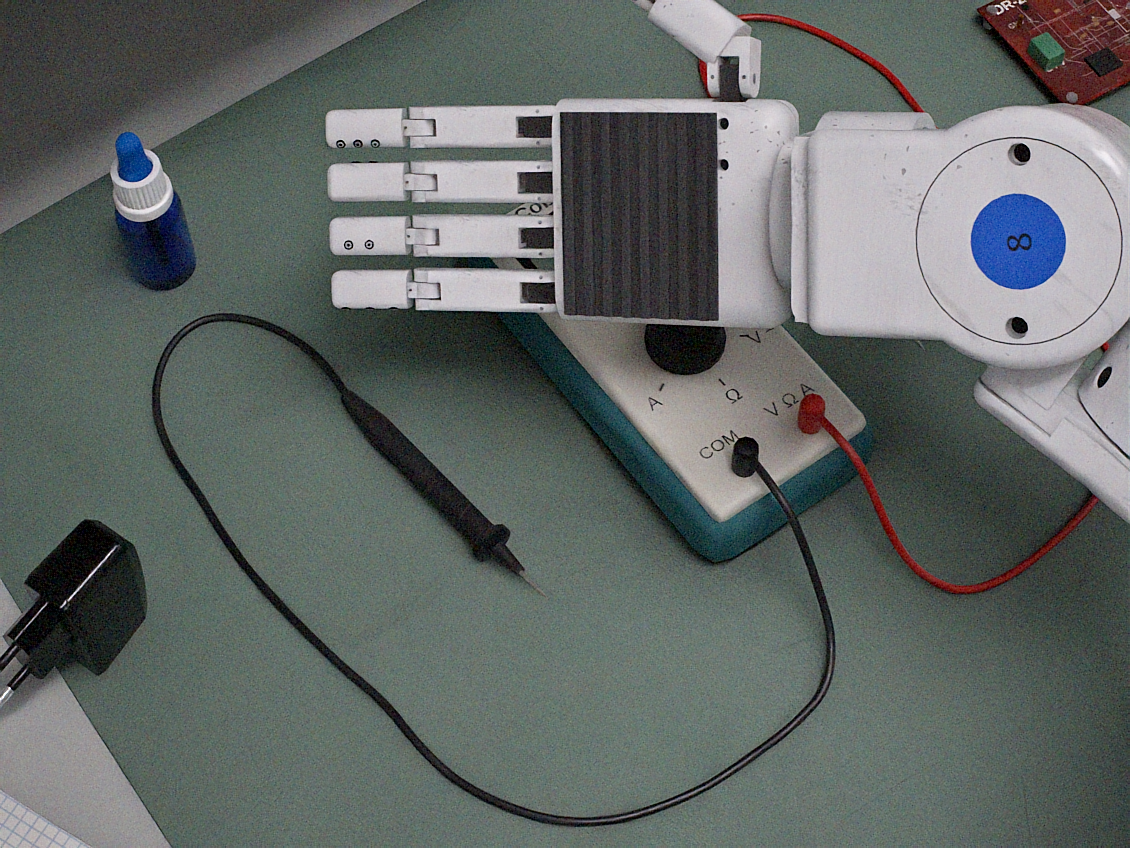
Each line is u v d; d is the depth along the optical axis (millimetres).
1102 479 649
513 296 747
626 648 787
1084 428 652
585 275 726
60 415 843
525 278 745
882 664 782
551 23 945
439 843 749
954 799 754
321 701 778
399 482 825
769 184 698
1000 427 833
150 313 868
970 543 807
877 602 795
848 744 766
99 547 743
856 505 816
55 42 948
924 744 765
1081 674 778
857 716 771
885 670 781
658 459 790
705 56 704
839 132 644
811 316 658
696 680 780
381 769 764
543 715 774
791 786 758
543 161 737
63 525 817
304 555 809
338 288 760
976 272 634
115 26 952
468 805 756
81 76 937
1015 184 623
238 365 854
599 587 800
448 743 769
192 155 910
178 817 755
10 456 834
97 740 773
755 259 705
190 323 861
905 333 647
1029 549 805
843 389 844
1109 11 933
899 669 781
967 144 627
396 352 856
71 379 852
